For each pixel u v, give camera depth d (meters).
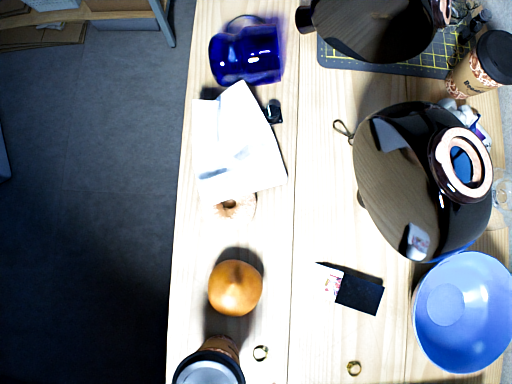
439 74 0.474
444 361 0.375
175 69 1.340
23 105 1.317
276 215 0.447
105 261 1.239
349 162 0.457
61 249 1.242
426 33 0.353
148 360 1.193
